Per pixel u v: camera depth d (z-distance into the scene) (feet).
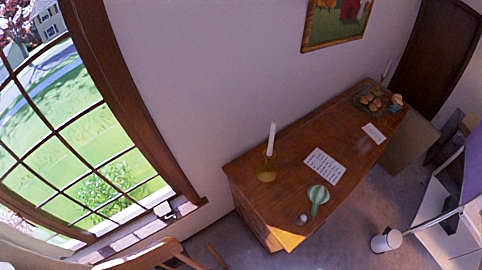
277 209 2.279
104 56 0.916
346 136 3.038
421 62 5.556
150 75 1.276
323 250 4.099
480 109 3.278
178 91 1.543
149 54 1.158
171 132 1.801
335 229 4.444
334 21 2.054
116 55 0.962
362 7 2.164
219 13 1.255
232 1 1.233
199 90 1.681
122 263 1.192
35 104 0.883
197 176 2.639
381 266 3.482
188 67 1.445
